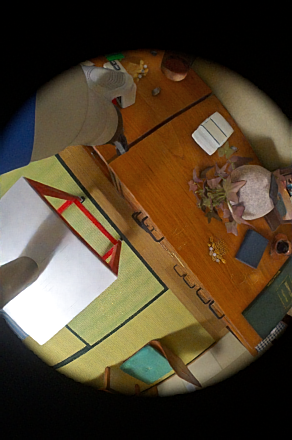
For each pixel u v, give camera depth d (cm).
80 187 110.2
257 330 50.7
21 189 41.8
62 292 45.5
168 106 42.0
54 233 44.2
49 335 45.4
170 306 127.2
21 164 6.4
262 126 40.3
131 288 120.9
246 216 30.5
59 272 45.1
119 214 115.9
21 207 42.1
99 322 118.4
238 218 28.8
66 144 8.4
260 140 44.2
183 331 131.0
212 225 46.3
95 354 119.4
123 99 36.0
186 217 44.8
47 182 106.2
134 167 41.6
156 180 42.7
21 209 42.2
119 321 121.0
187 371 106.3
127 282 120.1
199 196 45.1
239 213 27.9
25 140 5.6
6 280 29.9
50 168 105.9
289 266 51.1
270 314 51.2
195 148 44.0
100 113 15.3
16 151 5.5
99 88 18.3
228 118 45.2
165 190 43.3
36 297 44.2
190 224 45.1
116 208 115.3
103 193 113.1
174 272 125.8
